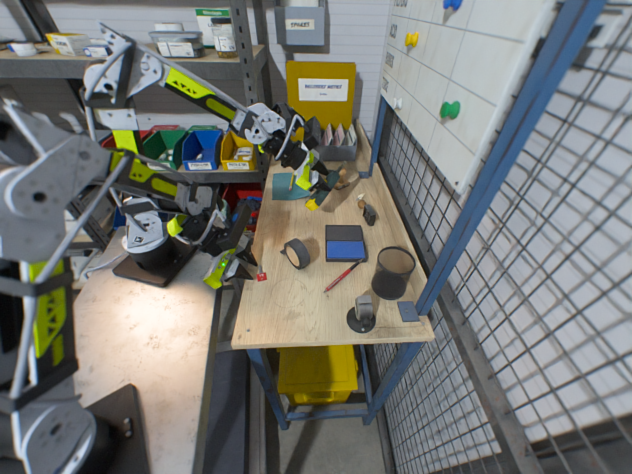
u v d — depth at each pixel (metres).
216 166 1.045
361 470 1.057
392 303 0.586
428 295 0.511
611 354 0.285
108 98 0.399
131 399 0.413
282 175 0.992
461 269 0.566
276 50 1.102
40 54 0.813
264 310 0.567
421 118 0.499
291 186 0.910
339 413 1.049
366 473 1.050
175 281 0.602
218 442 0.919
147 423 0.403
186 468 0.366
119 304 0.555
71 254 1.623
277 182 0.953
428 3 0.461
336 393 1.077
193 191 0.474
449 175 0.403
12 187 0.226
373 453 1.097
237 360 1.126
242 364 1.114
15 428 0.258
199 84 0.450
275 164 1.058
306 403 1.181
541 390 0.373
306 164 0.656
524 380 0.403
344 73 1.039
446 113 0.374
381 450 1.105
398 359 0.673
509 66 0.279
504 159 0.309
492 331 0.420
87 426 0.327
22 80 1.130
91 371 0.456
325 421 1.176
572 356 0.328
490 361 0.479
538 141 0.370
